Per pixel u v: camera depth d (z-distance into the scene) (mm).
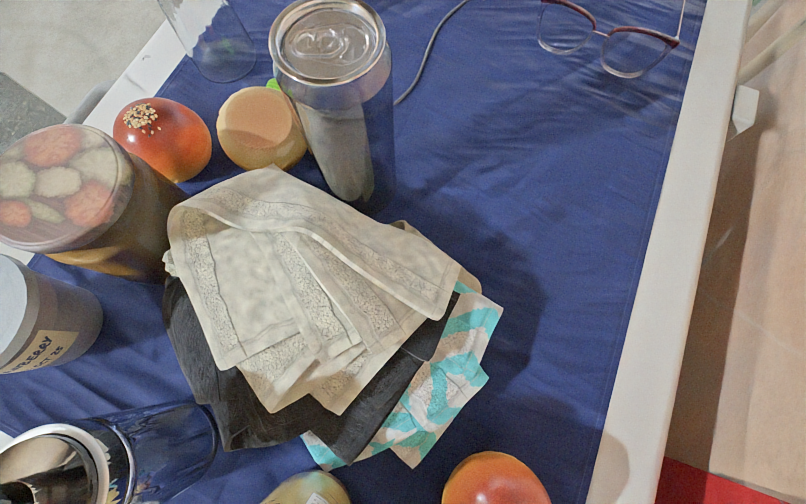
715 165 359
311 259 234
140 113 294
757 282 384
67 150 224
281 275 241
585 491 275
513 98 379
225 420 257
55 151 224
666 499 386
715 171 357
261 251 254
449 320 272
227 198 260
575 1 418
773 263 374
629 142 364
